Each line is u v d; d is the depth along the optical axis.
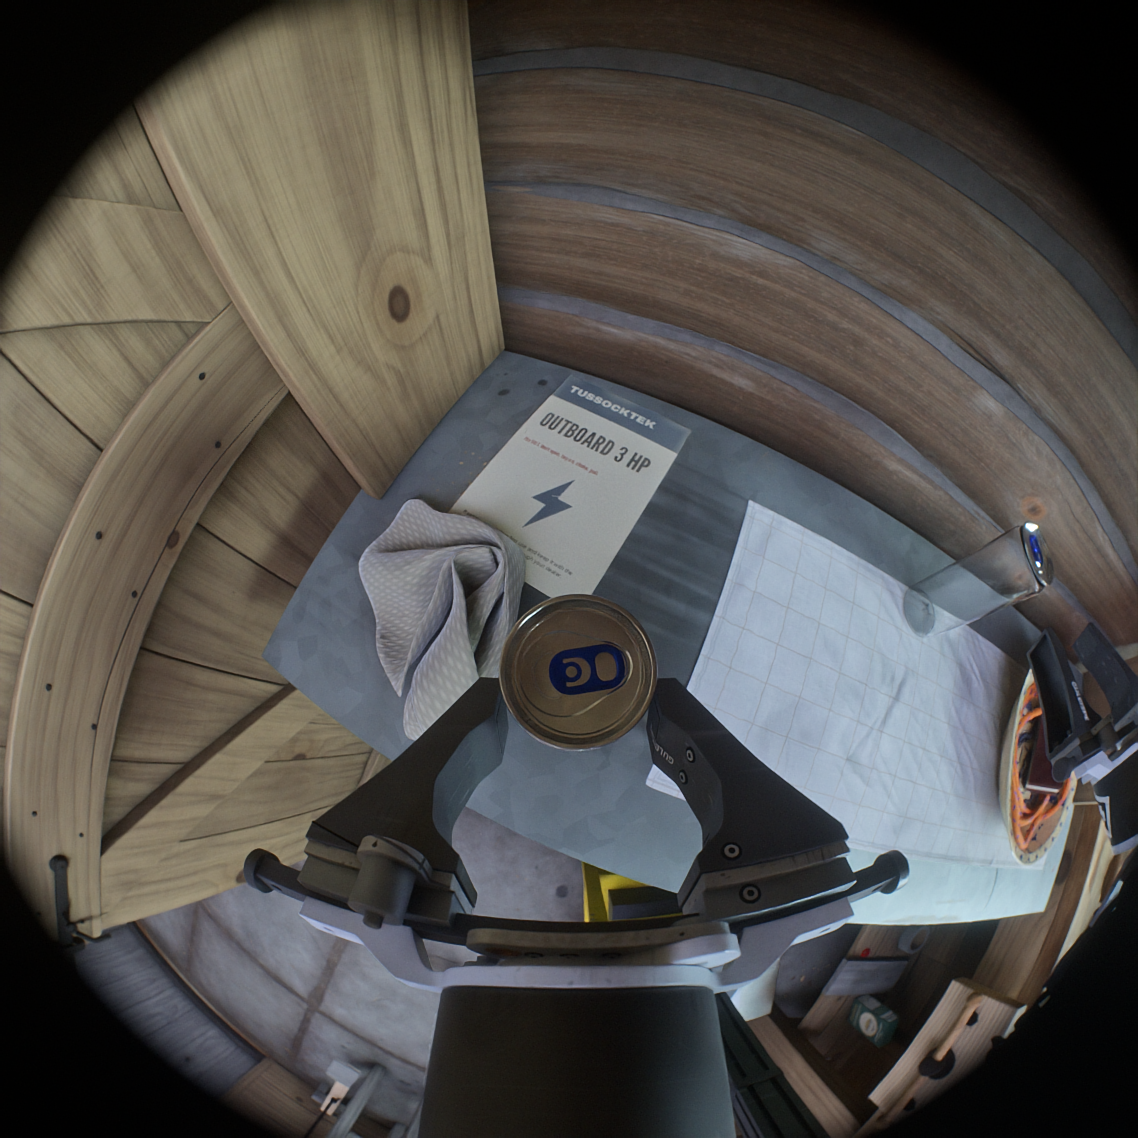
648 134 0.162
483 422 0.369
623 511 0.330
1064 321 0.085
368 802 0.084
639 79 0.122
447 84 0.117
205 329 0.182
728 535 0.328
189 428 0.209
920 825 0.223
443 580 0.260
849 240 0.169
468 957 0.759
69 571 0.123
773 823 0.078
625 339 0.364
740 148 0.147
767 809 0.083
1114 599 0.168
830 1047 0.386
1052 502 0.193
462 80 0.122
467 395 0.383
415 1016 0.633
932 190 0.096
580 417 0.368
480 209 0.241
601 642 0.139
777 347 0.287
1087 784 0.163
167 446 0.194
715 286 0.264
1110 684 0.082
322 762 0.603
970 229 0.098
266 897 0.752
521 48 0.108
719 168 0.169
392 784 0.091
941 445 0.258
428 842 0.076
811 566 0.317
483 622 0.250
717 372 0.348
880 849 0.220
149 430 0.171
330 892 0.059
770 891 0.062
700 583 0.312
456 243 0.246
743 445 0.366
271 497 0.356
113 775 0.170
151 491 0.191
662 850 0.236
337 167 0.117
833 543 0.327
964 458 0.248
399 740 0.262
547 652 0.137
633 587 0.310
